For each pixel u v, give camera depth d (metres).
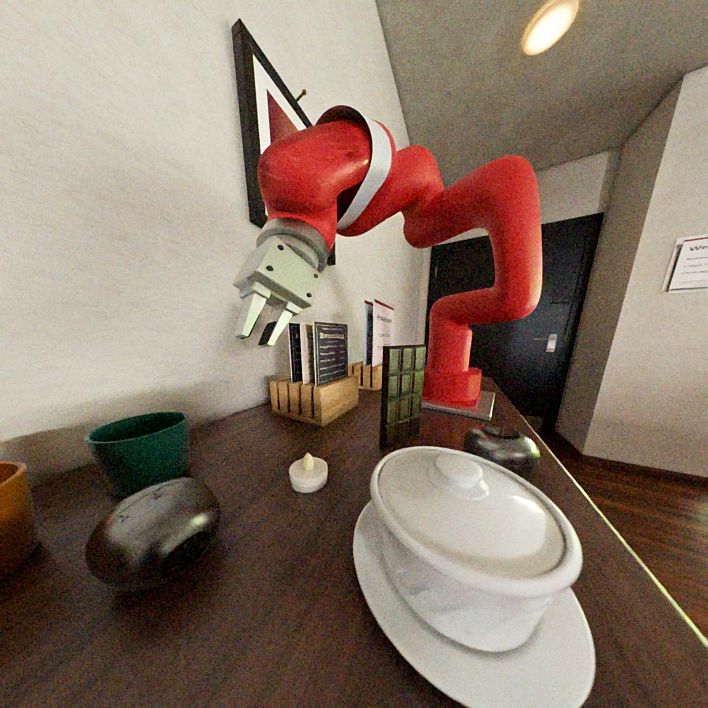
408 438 0.286
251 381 0.418
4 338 0.185
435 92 0.986
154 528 0.109
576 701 0.074
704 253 0.982
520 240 0.264
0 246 0.180
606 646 0.094
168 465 0.229
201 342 0.329
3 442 0.189
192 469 0.222
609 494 1.069
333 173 0.182
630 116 1.101
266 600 0.111
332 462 0.232
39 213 0.195
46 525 0.156
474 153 1.317
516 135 1.200
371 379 0.552
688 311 1.040
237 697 0.081
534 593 0.071
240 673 0.087
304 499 0.180
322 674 0.086
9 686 0.084
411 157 0.266
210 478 0.207
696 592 0.660
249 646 0.094
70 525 0.156
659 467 1.189
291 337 0.342
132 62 0.237
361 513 0.154
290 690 0.082
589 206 1.378
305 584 0.118
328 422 0.336
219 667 0.088
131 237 0.249
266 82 0.369
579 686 0.078
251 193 0.366
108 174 0.229
